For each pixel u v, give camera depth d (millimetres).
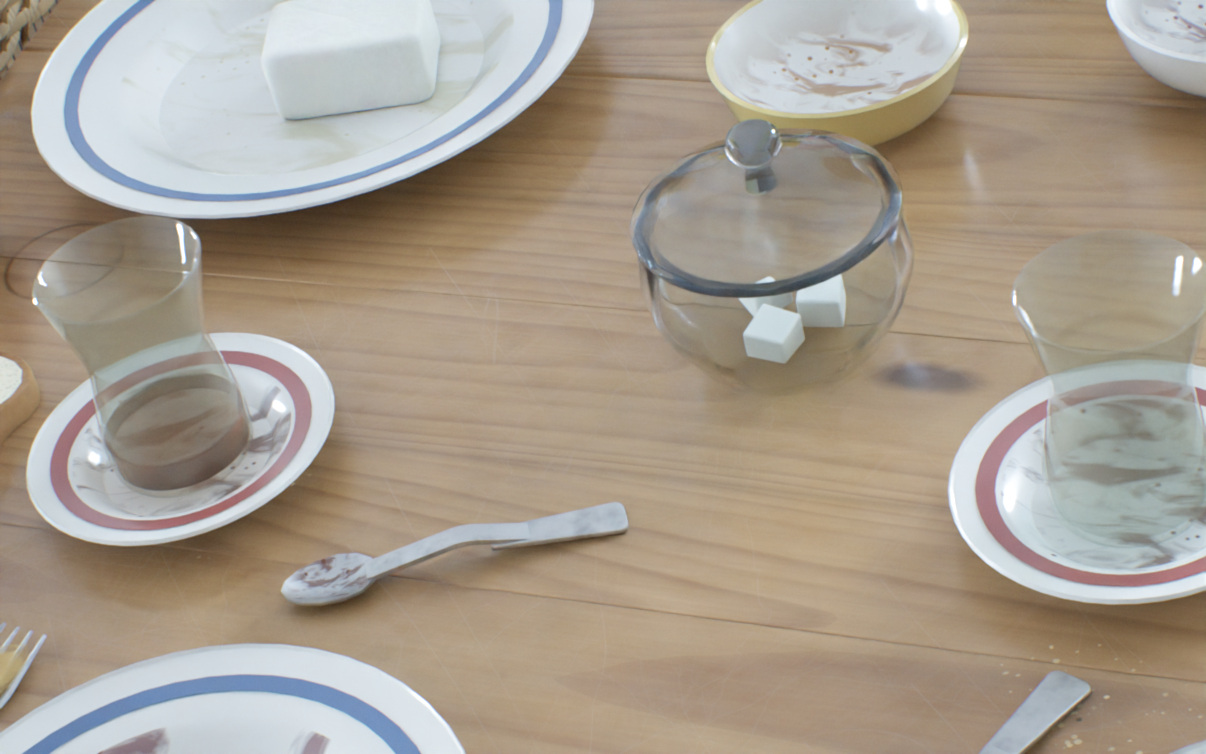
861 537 885
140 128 1148
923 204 1021
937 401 931
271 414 984
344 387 1001
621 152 1087
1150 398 891
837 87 1083
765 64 1089
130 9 1213
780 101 1077
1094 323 947
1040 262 980
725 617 868
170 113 1167
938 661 835
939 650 839
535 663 868
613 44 1152
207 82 1183
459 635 885
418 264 1053
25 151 1177
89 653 912
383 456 965
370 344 1018
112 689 868
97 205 1131
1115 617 835
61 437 985
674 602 878
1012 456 882
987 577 860
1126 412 891
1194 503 860
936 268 989
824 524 893
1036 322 954
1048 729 800
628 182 1069
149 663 873
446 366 999
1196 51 1055
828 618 859
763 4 1088
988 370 938
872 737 816
